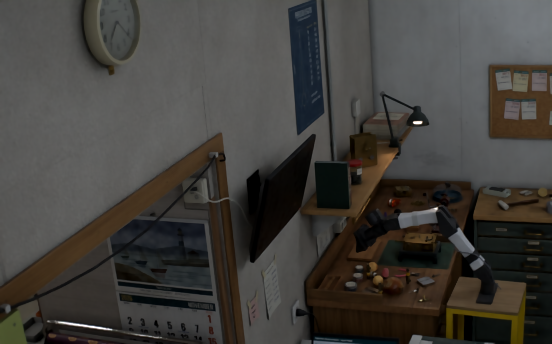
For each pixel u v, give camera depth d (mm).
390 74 4685
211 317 2734
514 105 4473
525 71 4386
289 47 3233
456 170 4741
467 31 4440
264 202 2585
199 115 2435
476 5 4372
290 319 3363
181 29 2295
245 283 2849
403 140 4370
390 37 4609
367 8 4556
